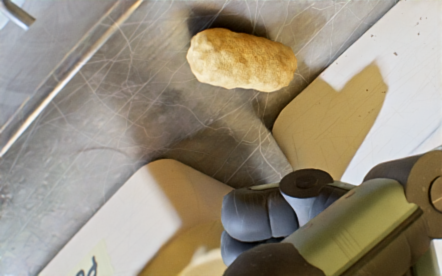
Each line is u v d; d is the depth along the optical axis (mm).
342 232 82
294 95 313
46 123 216
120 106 238
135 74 231
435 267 99
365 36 307
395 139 266
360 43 306
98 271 244
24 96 216
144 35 221
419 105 269
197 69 229
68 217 261
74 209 261
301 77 306
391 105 276
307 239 82
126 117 244
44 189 238
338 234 81
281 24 268
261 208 126
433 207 90
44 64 219
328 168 275
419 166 90
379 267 81
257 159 333
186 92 259
